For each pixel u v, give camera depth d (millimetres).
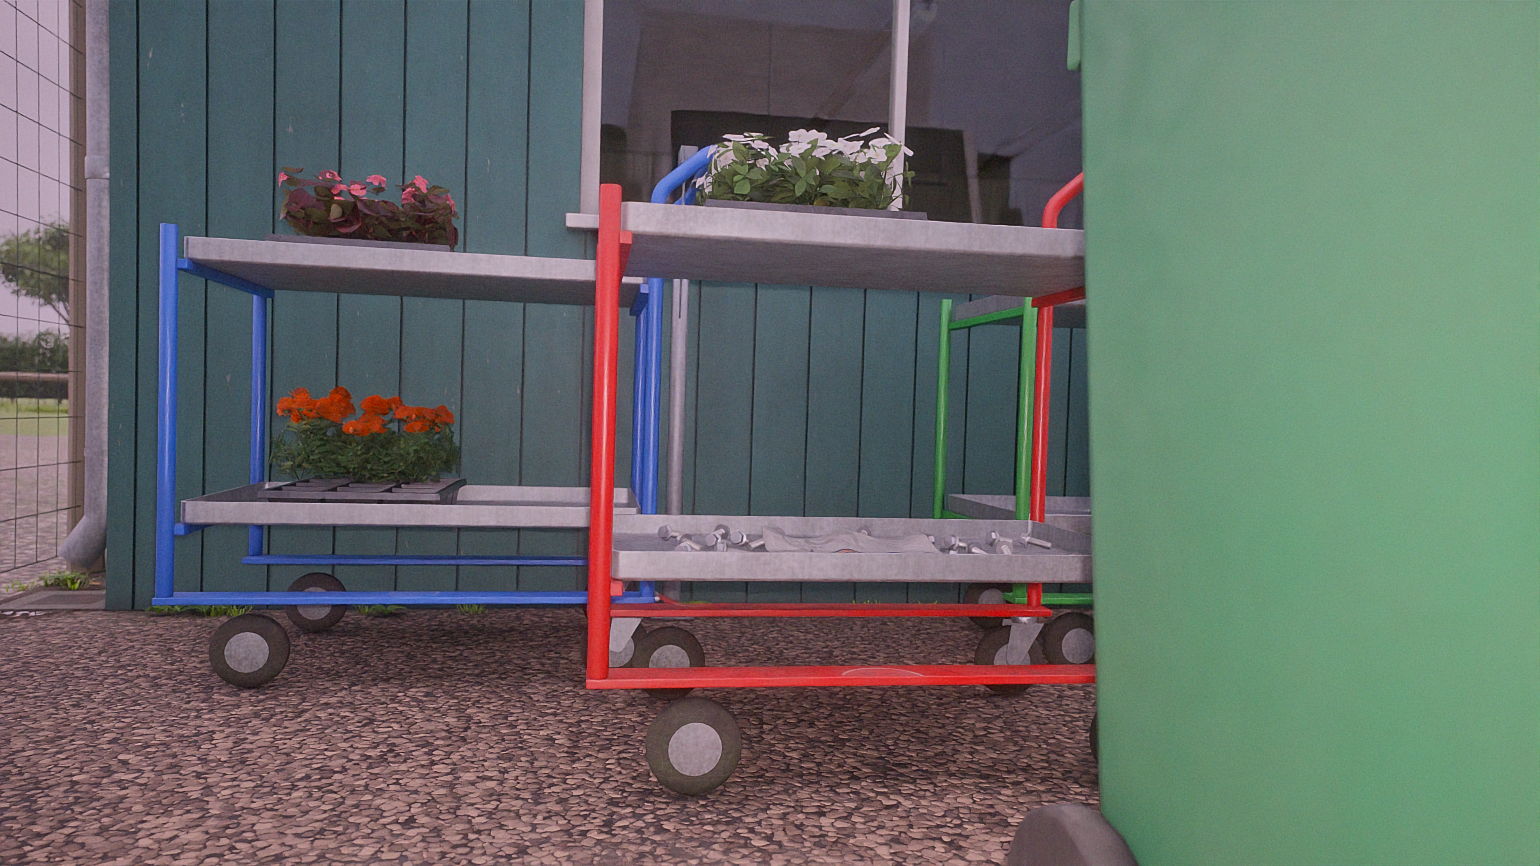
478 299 2316
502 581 2605
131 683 1861
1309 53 590
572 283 1944
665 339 2650
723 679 1366
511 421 2595
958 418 2786
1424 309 515
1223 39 665
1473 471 490
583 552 2636
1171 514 731
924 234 1418
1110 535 813
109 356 2442
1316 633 593
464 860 1182
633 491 2408
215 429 2485
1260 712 643
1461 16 493
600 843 1237
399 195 2533
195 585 2490
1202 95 687
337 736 1599
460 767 1478
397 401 2215
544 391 2606
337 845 1214
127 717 1669
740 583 2705
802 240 1392
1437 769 515
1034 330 2034
